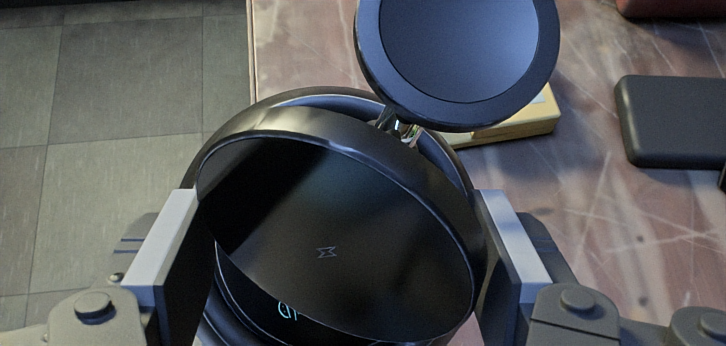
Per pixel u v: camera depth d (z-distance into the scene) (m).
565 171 0.414
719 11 0.472
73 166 1.218
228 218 0.123
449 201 0.099
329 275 0.122
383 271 0.114
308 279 0.127
